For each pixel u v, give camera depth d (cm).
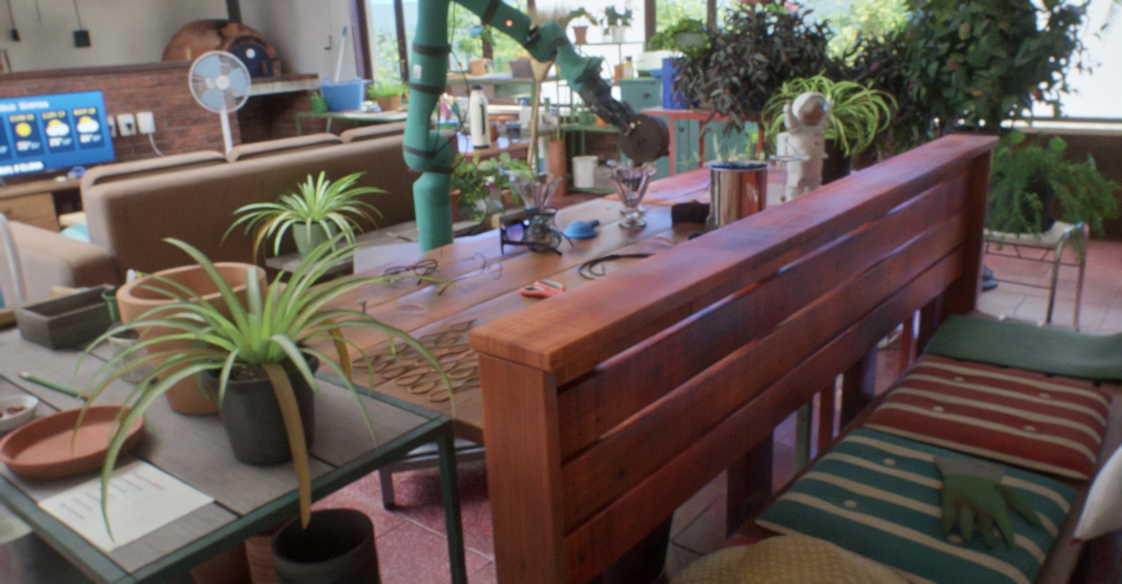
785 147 208.1
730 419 130.8
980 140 206.1
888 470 139.5
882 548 120.0
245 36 782.0
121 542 77.1
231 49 773.2
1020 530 122.2
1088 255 416.1
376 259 222.7
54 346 126.7
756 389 136.3
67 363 121.6
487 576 194.0
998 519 121.9
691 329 116.9
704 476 127.1
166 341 98.3
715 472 129.8
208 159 305.0
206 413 103.2
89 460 89.5
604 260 173.8
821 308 152.0
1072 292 364.6
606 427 104.5
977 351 195.3
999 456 146.1
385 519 218.5
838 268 155.1
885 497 131.6
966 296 223.5
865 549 120.8
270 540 107.4
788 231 128.9
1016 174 289.1
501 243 178.7
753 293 129.9
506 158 382.9
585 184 620.8
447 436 98.9
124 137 521.8
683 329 115.2
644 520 115.4
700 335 119.1
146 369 112.9
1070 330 206.6
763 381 137.9
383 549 205.8
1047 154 293.5
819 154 205.7
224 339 90.2
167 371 100.6
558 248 184.8
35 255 275.9
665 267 113.2
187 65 545.1
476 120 411.9
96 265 266.3
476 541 207.4
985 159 211.9
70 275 263.0
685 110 403.0
